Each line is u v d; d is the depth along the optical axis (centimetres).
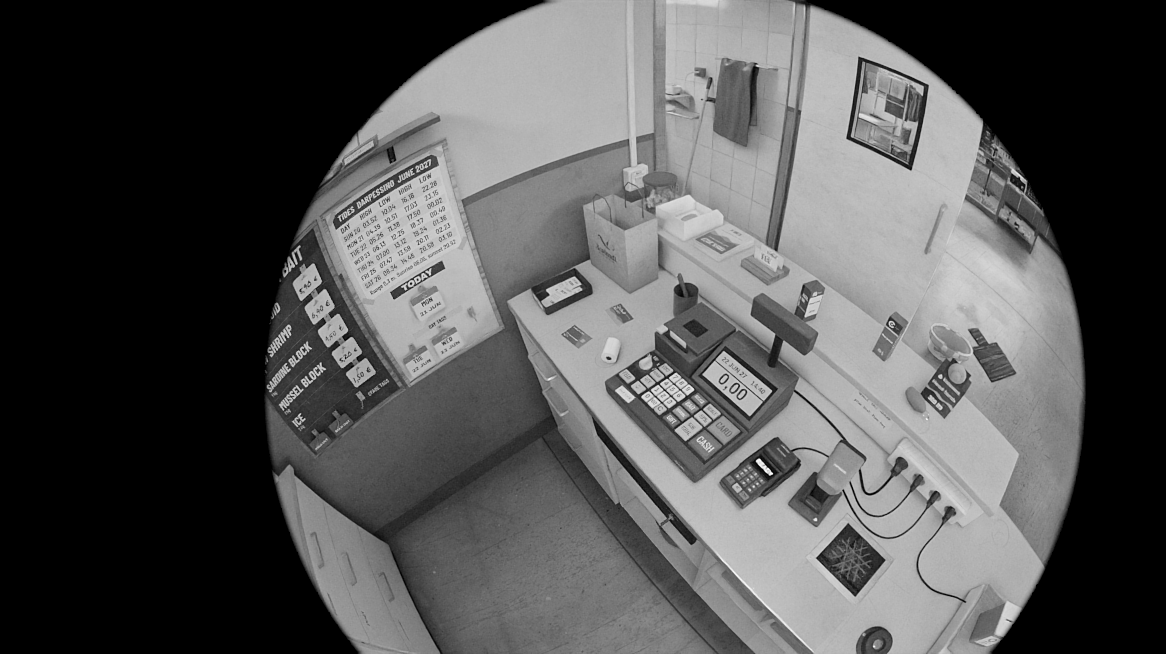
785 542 82.8
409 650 99.9
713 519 86.3
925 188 136.4
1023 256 361.1
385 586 119.4
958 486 78.3
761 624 105.5
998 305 282.8
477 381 150.9
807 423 100.9
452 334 124.5
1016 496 174.5
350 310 90.8
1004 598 66.3
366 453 127.0
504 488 184.8
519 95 85.9
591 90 99.1
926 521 83.5
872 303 200.3
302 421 93.3
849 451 77.2
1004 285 305.6
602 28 81.2
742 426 93.9
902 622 69.1
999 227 401.5
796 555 80.9
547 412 194.3
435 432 150.1
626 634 146.8
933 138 115.9
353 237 78.3
